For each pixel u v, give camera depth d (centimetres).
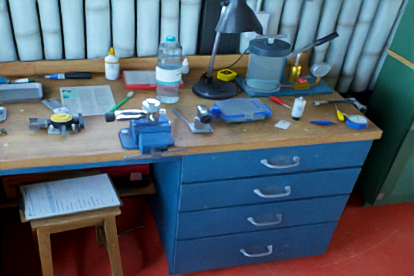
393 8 209.0
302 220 193.7
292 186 177.8
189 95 181.5
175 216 178.0
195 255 193.3
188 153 153.2
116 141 151.1
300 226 196.5
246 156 161.7
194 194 168.6
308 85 187.7
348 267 217.6
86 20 183.9
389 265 220.2
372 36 218.0
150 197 230.2
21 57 186.5
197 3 186.8
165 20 189.0
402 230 241.3
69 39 185.4
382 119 230.8
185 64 194.3
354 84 235.1
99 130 156.1
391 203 249.7
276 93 184.5
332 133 163.4
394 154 225.8
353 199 260.5
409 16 205.2
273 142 158.5
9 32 179.1
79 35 185.2
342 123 169.9
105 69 187.9
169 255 199.9
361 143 170.4
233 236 190.4
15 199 200.9
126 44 191.9
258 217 185.8
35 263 208.7
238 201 176.6
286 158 166.8
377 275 214.5
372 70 230.6
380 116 232.0
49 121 152.9
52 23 179.2
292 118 170.1
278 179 173.4
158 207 211.7
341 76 230.0
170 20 188.6
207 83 185.8
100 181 184.4
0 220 211.2
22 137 149.9
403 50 211.2
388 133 227.8
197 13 190.1
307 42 210.7
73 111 165.6
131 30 189.2
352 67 226.0
